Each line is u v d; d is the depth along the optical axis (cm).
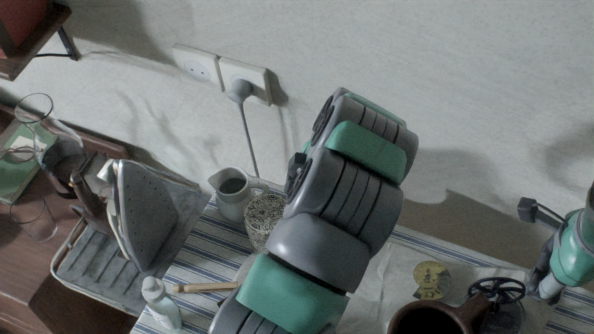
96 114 156.8
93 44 134.7
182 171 160.6
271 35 110.3
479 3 88.4
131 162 103.8
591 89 91.4
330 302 62.0
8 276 146.3
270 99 122.6
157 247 120.5
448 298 111.0
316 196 63.0
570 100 94.4
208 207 124.7
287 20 106.0
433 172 120.0
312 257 62.0
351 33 102.3
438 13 92.5
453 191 121.8
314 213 63.4
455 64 98.3
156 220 117.0
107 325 174.6
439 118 108.6
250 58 117.2
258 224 112.1
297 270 62.7
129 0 119.0
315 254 62.0
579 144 100.1
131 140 159.4
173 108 140.5
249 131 135.0
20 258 148.5
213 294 115.1
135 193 107.8
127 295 117.9
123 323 181.9
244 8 108.1
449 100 104.5
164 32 121.8
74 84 150.4
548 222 80.1
